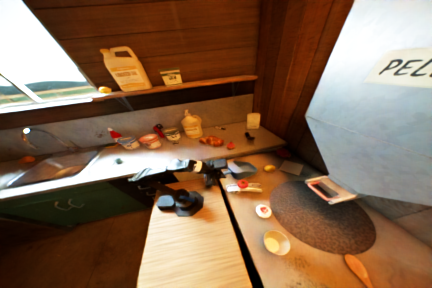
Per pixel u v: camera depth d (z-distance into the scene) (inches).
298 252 18.65
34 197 35.34
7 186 34.55
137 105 43.04
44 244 50.29
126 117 45.04
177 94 43.15
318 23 21.73
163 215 31.81
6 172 40.74
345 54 10.47
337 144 13.77
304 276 16.55
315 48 23.42
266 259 18.35
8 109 38.62
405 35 7.61
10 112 36.22
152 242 26.95
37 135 43.23
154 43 32.99
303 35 24.67
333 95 12.28
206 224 28.94
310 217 22.39
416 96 7.93
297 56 27.20
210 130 52.25
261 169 33.74
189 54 36.13
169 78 33.55
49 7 26.01
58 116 40.53
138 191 43.62
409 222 19.01
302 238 19.92
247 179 31.32
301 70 27.37
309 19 22.82
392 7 7.72
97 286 38.47
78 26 28.50
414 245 18.02
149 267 23.50
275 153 38.91
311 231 20.60
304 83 27.66
